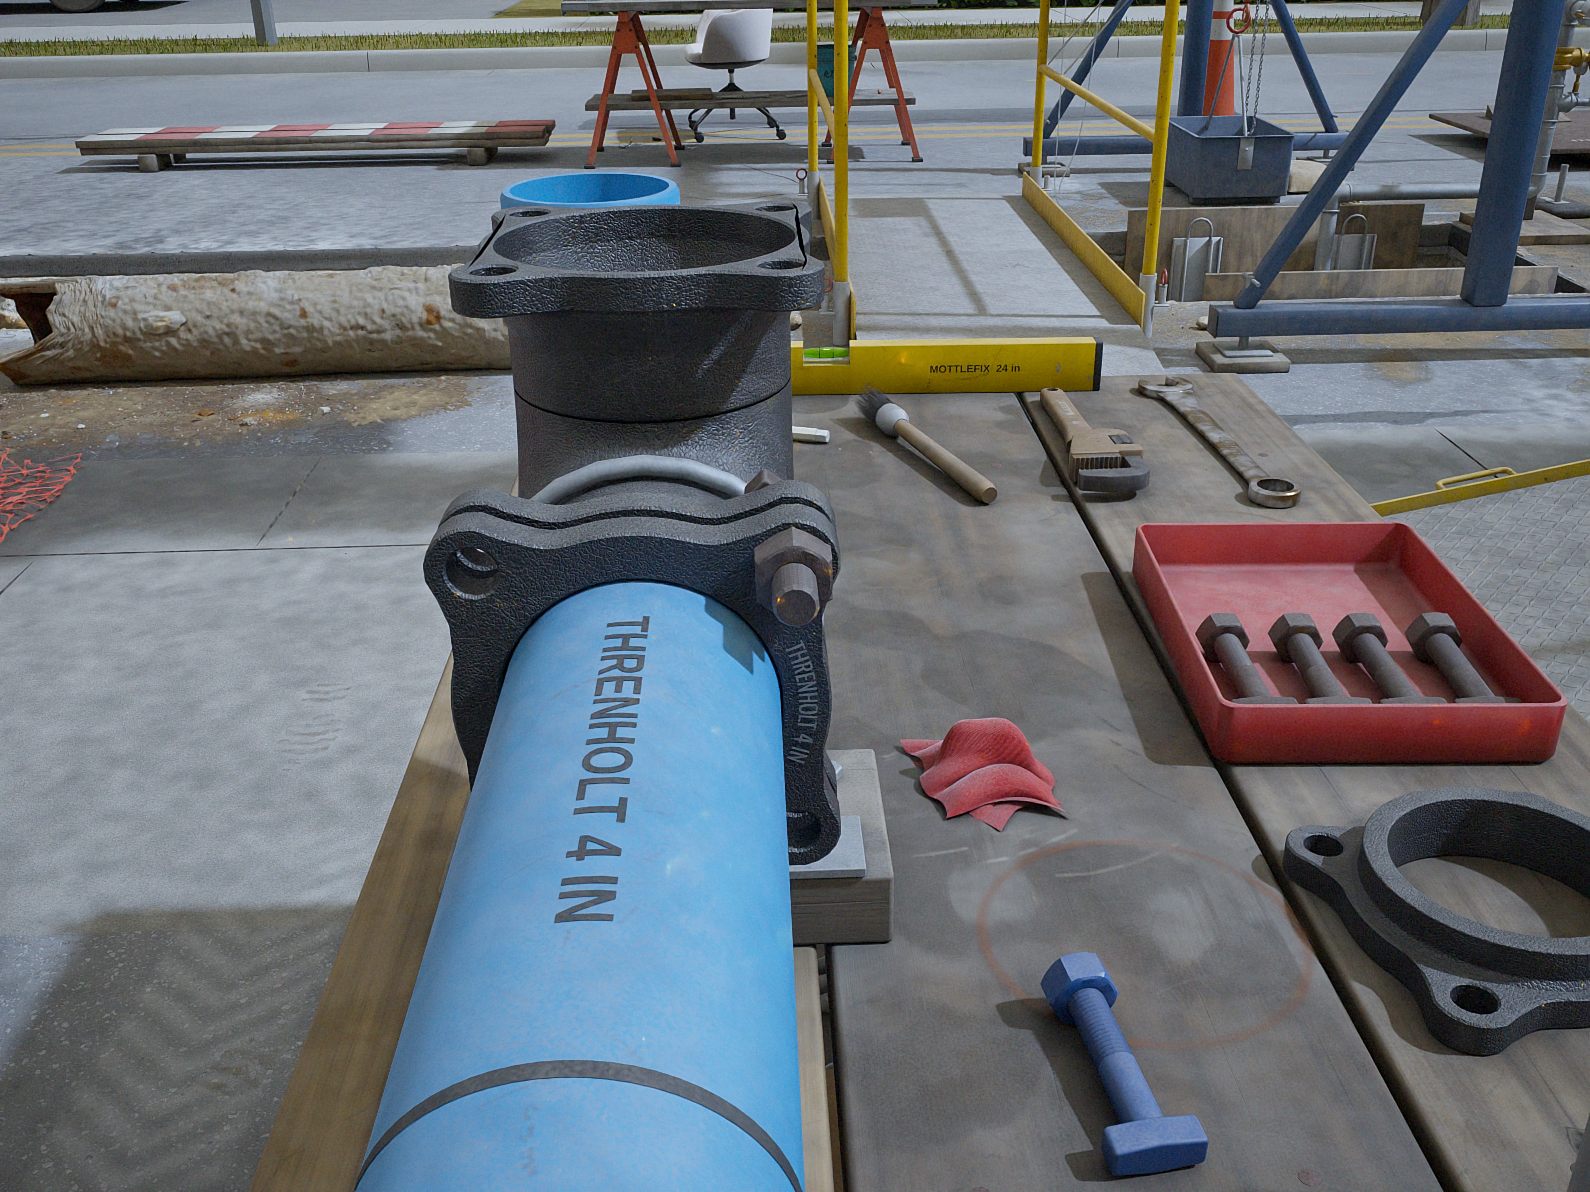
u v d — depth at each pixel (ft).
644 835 1.532
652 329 2.297
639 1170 1.143
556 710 1.781
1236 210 20.006
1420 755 3.130
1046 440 5.024
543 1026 1.271
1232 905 2.730
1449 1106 2.277
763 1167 1.237
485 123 26.411
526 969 1.345
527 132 25.510
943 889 2.786
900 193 22.703
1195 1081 2.333
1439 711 3.083
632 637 1.921
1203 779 3.112
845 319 15.298
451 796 3.096
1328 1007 2.481
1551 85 18.864
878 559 4.142
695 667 1.890
